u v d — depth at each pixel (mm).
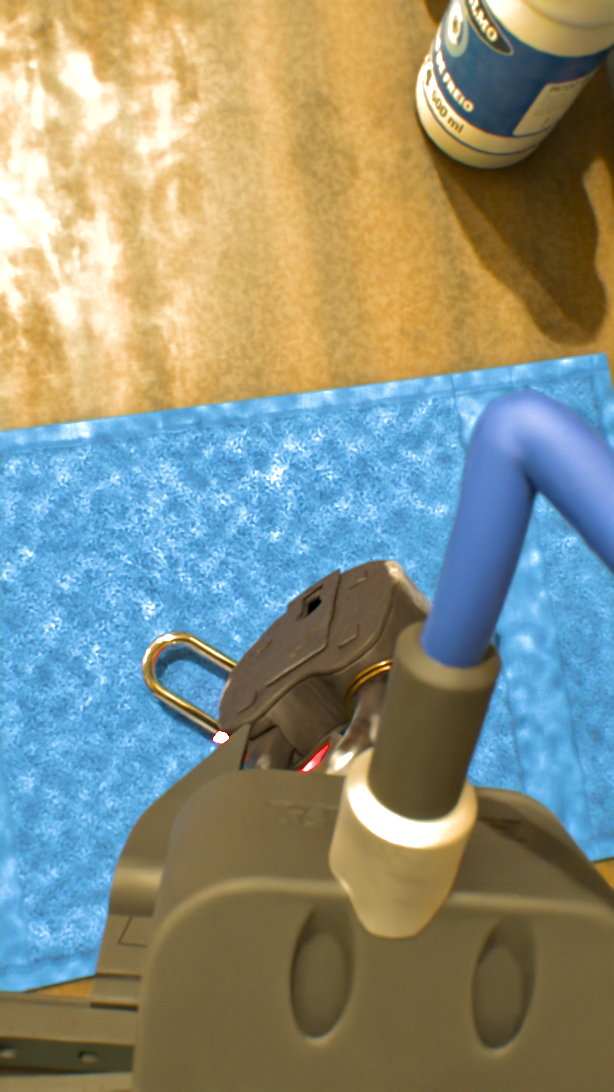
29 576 376
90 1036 152
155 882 170
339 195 421
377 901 70
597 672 413
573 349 432
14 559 376
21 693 371
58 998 159
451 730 61
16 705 370
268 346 408
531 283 432
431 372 419
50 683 373
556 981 74
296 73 423
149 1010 72
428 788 65
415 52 435
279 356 408
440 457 411
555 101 377
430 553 406
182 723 380
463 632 57
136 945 165
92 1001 157
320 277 415
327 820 84
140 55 412
